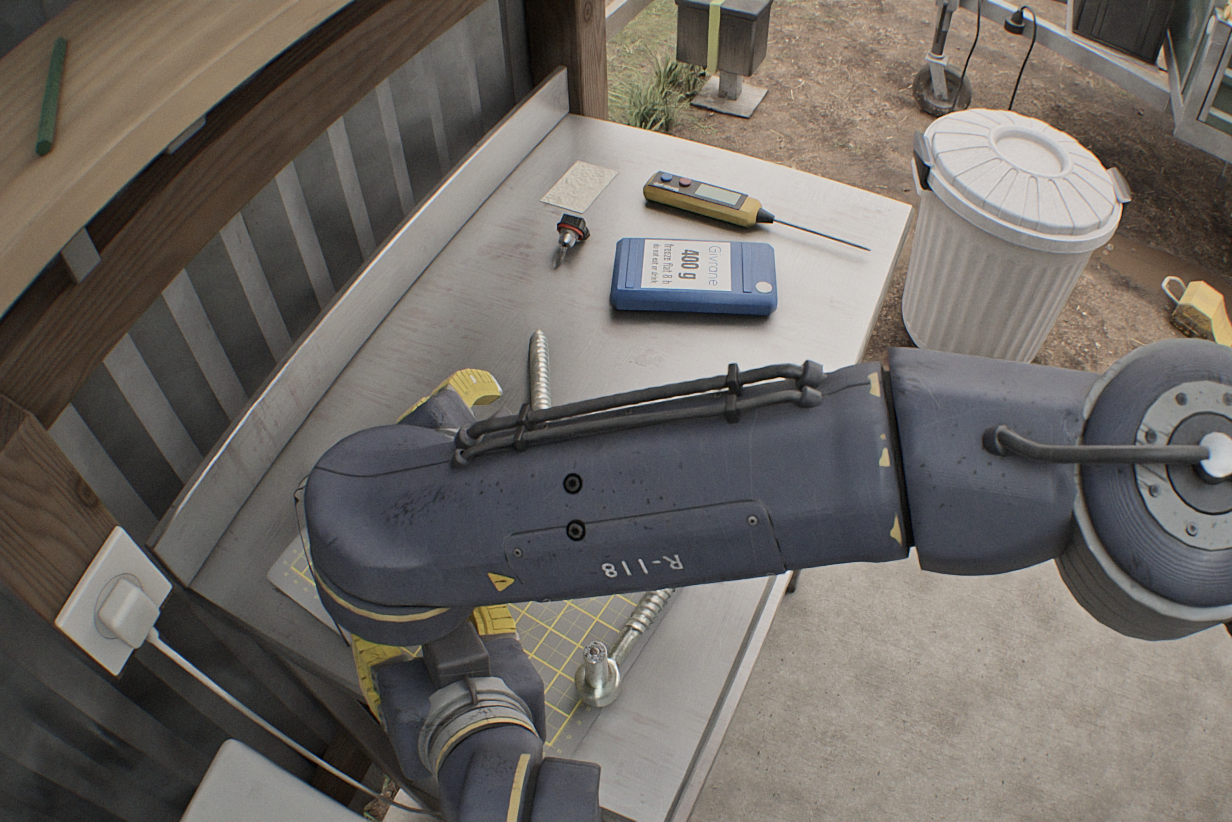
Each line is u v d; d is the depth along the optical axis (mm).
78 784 634
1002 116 1713
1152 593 260
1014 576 1698
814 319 840
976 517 293
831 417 312
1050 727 1517
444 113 907
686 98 2479
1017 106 2730
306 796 626
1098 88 2886
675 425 336
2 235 231
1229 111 1764
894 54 2877
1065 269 1646
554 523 340
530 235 902
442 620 394
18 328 441
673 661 645
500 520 347
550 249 889
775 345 820
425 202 829
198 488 641
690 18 2255
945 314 1854
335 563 358
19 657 537
